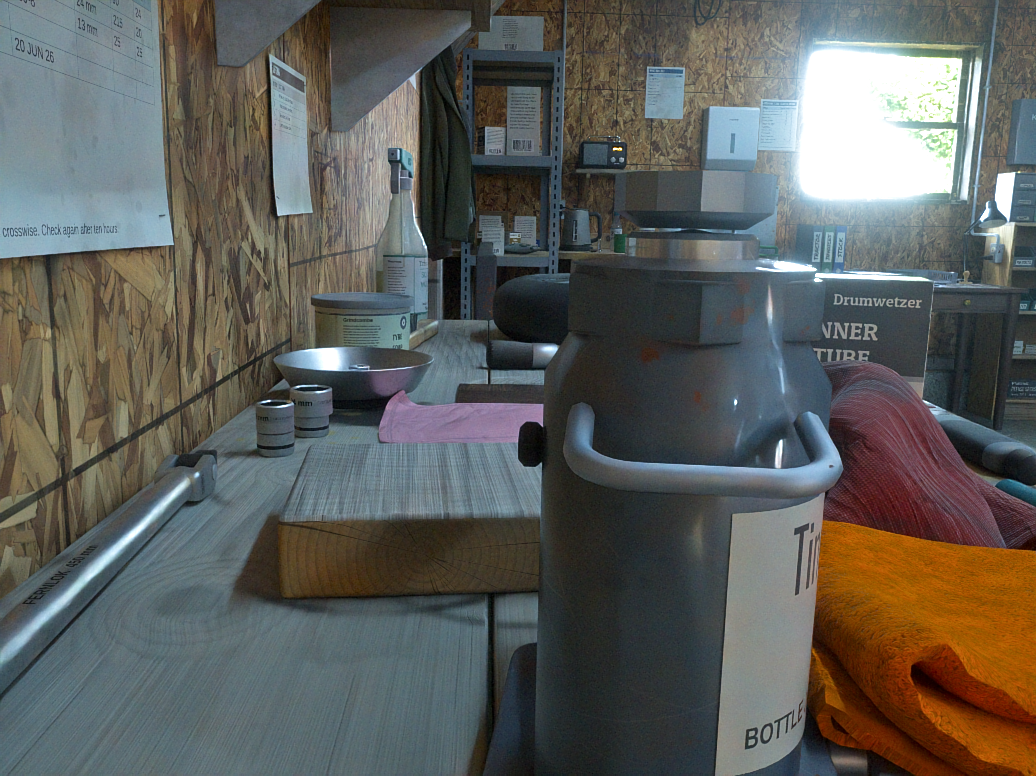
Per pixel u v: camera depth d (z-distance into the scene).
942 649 0.259
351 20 1.340
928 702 0.257
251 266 0.926
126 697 0.329
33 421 0.483
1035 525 0.465
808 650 0.227
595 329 0.212
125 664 0.353
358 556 0.414
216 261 0.806
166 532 0.500
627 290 0.205
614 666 0.214
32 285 0.480
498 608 0.412
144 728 0.310
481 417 0.752
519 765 0.256
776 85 5.150
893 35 5.121
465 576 0.422
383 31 1.345
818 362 0.219
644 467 0.173
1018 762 0.250
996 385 5.098
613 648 0.214
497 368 1.068
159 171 0.652
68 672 0.346
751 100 5.160
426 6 1.329
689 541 0.203
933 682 0.286
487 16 1.385
